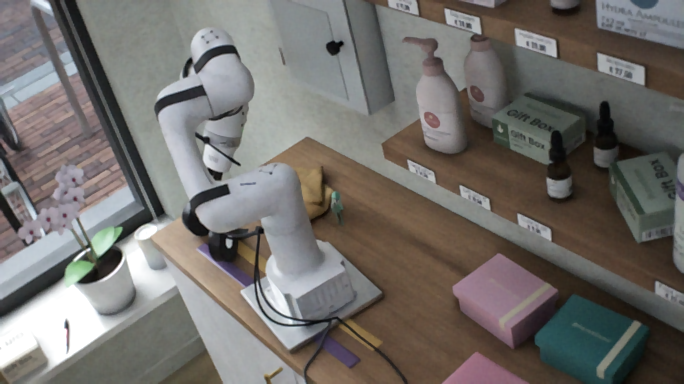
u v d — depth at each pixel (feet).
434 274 4.765
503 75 3.819
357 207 5.445
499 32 2.957
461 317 4.442
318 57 5.052
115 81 7.137
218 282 5.127
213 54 4.476
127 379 8.302
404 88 4.901
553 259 4.609
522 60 3.937
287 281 4.563
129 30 6.983
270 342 4.605
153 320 8.260
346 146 5.905
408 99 4.931
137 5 6.947
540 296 4.175
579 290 4.402
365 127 5.535
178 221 5.761
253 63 6.407
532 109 3.789
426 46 3.615
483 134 3.968
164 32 7.211
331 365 4.365
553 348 3.900
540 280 4.268
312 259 4.556
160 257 7.424
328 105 5.788
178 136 4.288
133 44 7.056
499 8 2.993
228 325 5.336
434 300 4.594
